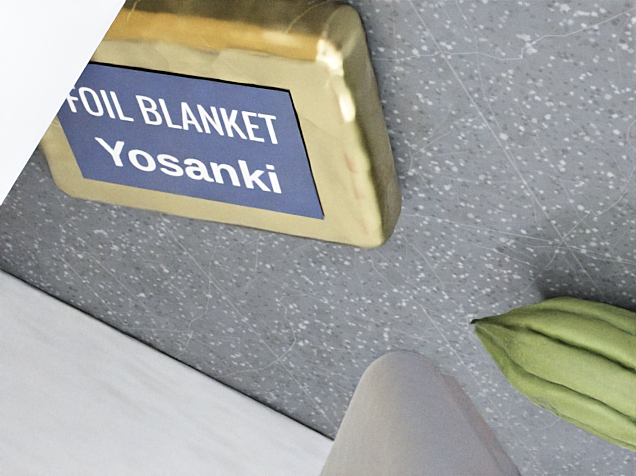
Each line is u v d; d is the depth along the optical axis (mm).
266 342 516
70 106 421
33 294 539
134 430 527
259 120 397
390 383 60
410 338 485
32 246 523
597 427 420
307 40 375
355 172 402
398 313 477
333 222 419
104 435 523
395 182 419
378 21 387
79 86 413
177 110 406
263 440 538
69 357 532
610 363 414
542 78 382
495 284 449
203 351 535
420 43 388
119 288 524
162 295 517
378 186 410
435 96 400
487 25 375
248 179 417
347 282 475
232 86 391
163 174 429
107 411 527
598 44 367
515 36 375
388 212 418
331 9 379
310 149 400
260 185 417
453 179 422
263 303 499
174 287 511
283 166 408
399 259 457
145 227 491
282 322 504
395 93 404
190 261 496
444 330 475
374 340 493
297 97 386
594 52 370
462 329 472
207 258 492
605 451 493
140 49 394
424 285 462
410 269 458
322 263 472
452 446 55
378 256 459
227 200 428
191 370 543
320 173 406
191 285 506
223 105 398
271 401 544
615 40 364
